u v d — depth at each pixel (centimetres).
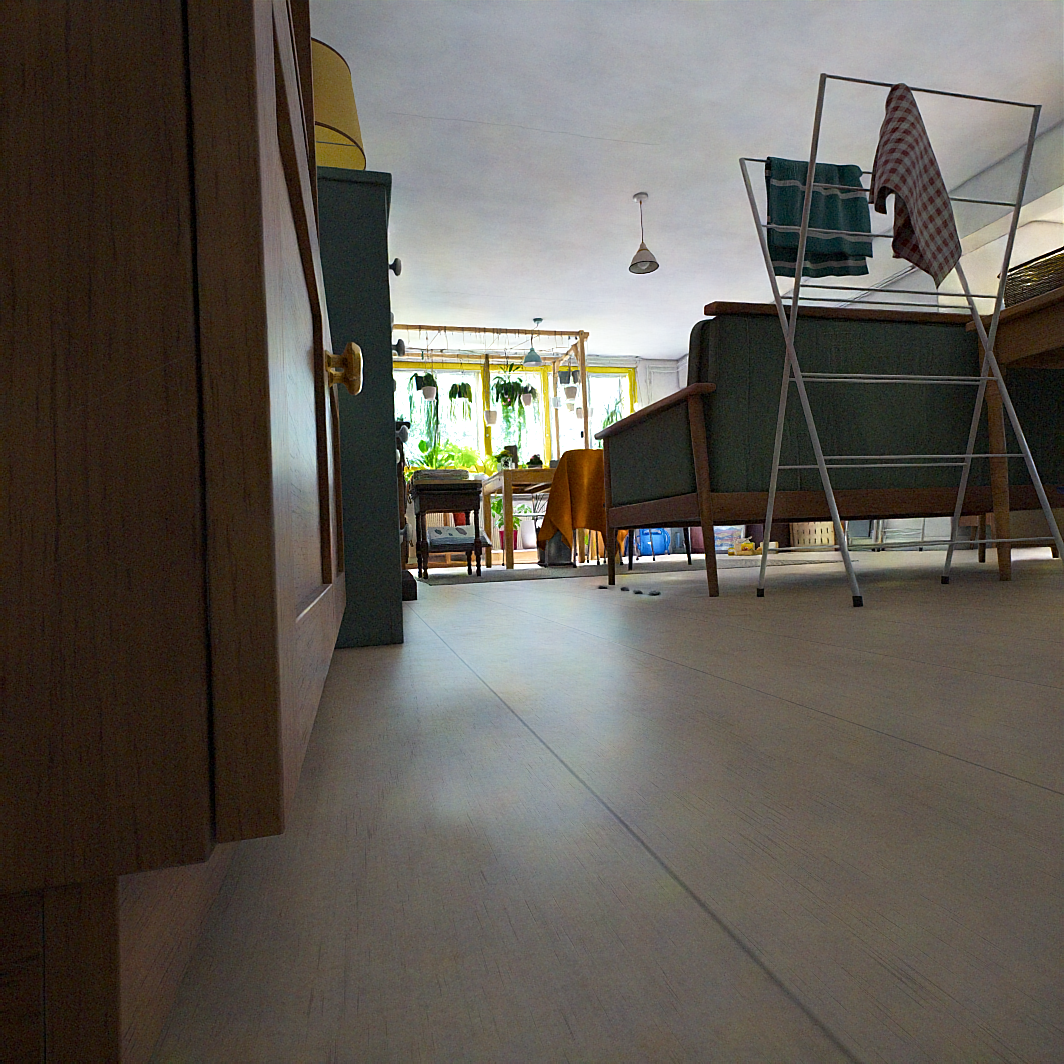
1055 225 524.1
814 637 100.3
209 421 18.9
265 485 19.2
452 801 41.0
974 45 328.5
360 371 61.2
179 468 18.5
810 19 306.5
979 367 203.2
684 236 515.6
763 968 23.9
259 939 27.1
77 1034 18.3
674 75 338.2
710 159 413.6
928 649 86.1
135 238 18.4
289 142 34.2
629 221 487.6
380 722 61.1
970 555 380.2
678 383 862.4
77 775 17.6
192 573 18.5
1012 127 397.0
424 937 26.7
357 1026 21.9
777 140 397.4
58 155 18.1
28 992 18.0
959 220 461.4
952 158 426.4
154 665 18.2
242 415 19.1
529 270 565.0
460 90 341.9
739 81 345.0
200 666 18.5
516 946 25.8
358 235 114.8
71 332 18.0
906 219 148.3
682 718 57.7
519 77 334.4
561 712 61.7
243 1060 20.7
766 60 331.0
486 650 101.9
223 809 18.7
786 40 318.5
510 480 499.7
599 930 26.6
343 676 85.4
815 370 188.8
